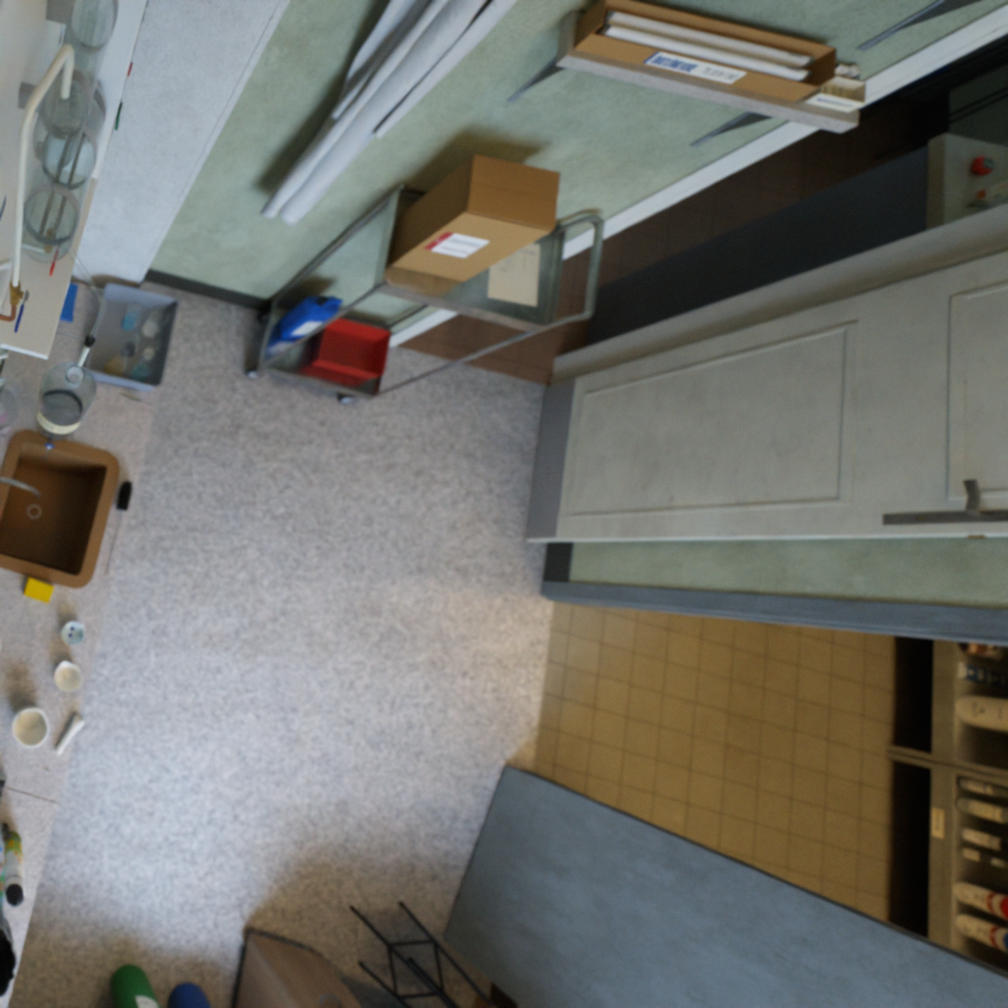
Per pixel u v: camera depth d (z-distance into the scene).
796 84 0.996
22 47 0.458
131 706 2.120
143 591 2.188
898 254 1.439
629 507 1.873
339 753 2.094
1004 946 1.795
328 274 2.016
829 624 1.439
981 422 1.224
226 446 2.281
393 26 1.131
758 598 1.565
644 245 2.426
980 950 1.875
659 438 1.842
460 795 2.071
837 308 1.504
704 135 1.206
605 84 1.163
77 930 1.998
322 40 1.235
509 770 2.058
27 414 1.371
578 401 2.156
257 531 2.226
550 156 1.349
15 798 1.232
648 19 1.004
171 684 2.133
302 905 2.012
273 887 2.021
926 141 2.460
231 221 1.887
